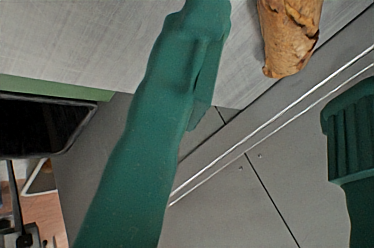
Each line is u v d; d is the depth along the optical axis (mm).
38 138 823
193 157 517
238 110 457
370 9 331
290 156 398
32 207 2630
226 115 474
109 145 738
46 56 187
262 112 420
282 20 204
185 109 72
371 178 88
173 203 564
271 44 248
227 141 464
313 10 197
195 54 80
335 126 108
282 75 297
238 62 301
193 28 82
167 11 197
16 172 1506
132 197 58
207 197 502
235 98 382
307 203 380
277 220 409
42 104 896
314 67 370
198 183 516
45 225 3269
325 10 289
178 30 84
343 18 321
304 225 382
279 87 403
